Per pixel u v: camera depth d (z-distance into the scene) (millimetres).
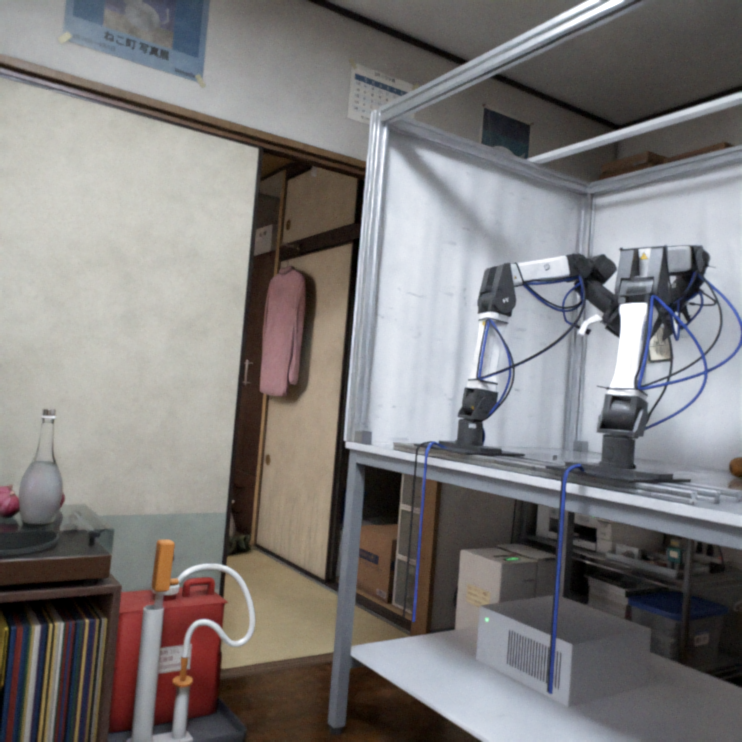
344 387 3666
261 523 4256
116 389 2150
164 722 1977
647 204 2452
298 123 2461
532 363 2511
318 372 3837
